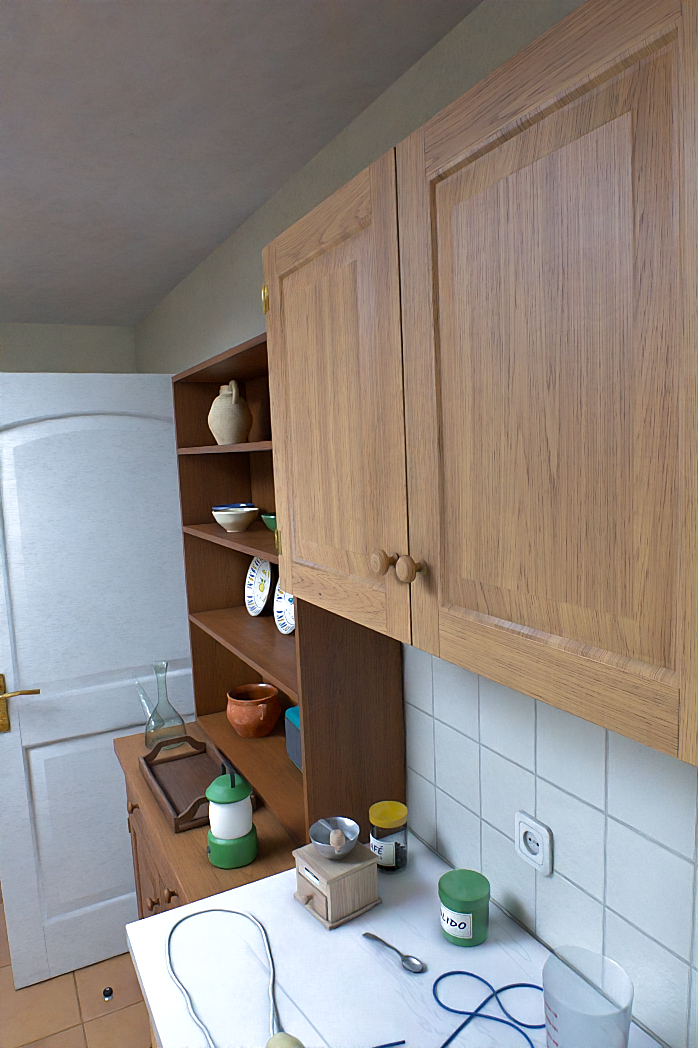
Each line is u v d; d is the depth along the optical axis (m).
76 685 2.252
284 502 1.213
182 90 1.328
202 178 1.768
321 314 1.022
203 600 2.174
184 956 1.158
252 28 1.139
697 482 0.500
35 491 2.142
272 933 1.208
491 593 0.730
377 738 1.475
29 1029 2.070
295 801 1.637
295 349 1.116
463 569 0.767
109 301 3.113
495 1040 0.964
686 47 0.473
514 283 0.653
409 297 0.810
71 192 1.814
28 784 2.199
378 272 0.867
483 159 0.685
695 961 0.886
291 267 1.103
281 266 1.134
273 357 1.199
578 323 0.588
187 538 2.134
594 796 1.025
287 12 1.100
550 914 1.134
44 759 2.217
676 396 0.518
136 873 2.103
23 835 2.200
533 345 0.638
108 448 2.236
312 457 1.095
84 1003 2.171
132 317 3.496
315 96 1.376
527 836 1.165
